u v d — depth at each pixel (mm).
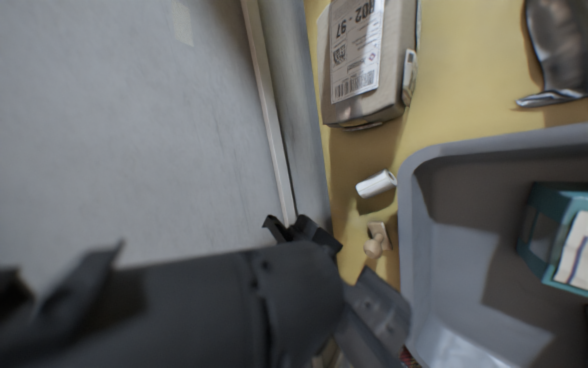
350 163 301
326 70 197
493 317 192
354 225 331
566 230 112
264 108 240
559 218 114
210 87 190
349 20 158
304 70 328
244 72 224
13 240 101
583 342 147
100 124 127
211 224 192
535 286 161
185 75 170
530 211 144
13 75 100
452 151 141
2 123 98
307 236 133
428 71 186
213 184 193
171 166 162
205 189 186
